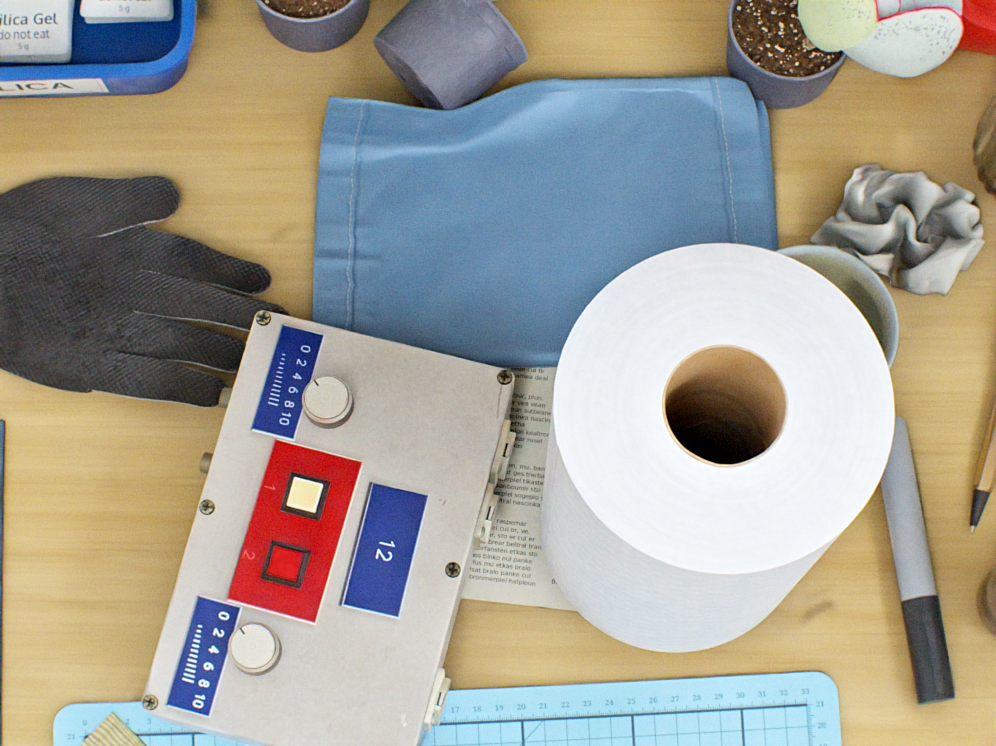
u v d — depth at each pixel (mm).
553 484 843
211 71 1059
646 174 1040
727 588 797
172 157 1047
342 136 1036
